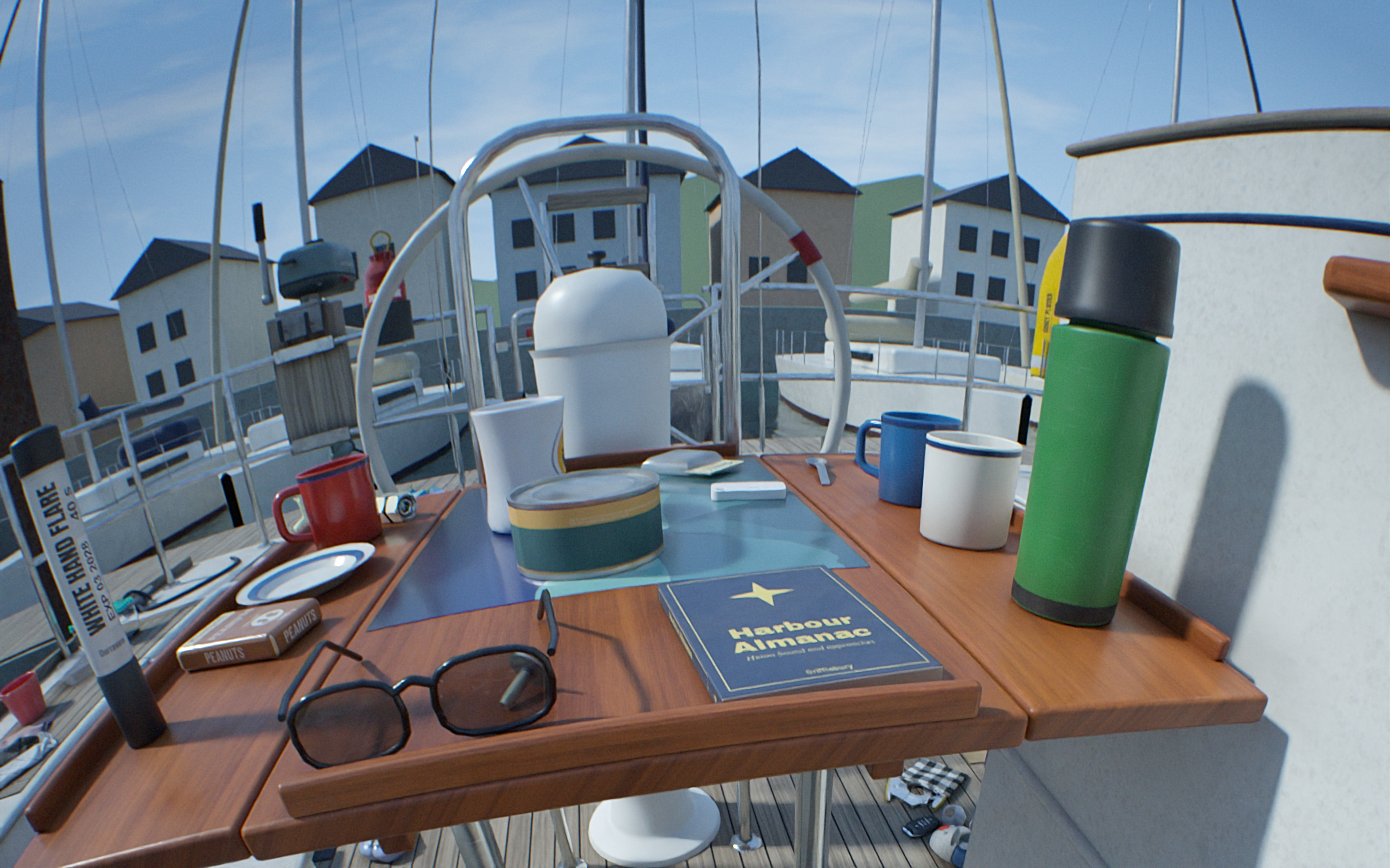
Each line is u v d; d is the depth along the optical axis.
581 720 0.333
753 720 0.312
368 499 0.595
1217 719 0.389
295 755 0.314
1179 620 0.443
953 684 0.329
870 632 0.385
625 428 0.825
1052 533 0.406
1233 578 0.427
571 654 0.388
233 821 0.274
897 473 0.633
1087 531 0.394
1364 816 0.358
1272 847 0.442
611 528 0.464
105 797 0.291
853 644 0.372
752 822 1.410
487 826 0.407
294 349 1.410
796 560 0.510
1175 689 0.382
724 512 0.618
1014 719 0.347
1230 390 0.372
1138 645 0.426
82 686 1.096
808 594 0.427
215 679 0.393
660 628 0.414
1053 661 0.396
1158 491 0.475
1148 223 0.372
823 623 0.393
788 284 1.720
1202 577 0.456
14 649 3.613
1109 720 0.368
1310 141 0.216
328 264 1.329
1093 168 0.394
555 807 0.313
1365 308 0.232
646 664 0.377
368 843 1.279
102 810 0.282
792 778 1.525
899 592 0.466
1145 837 0.589
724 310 0.733
